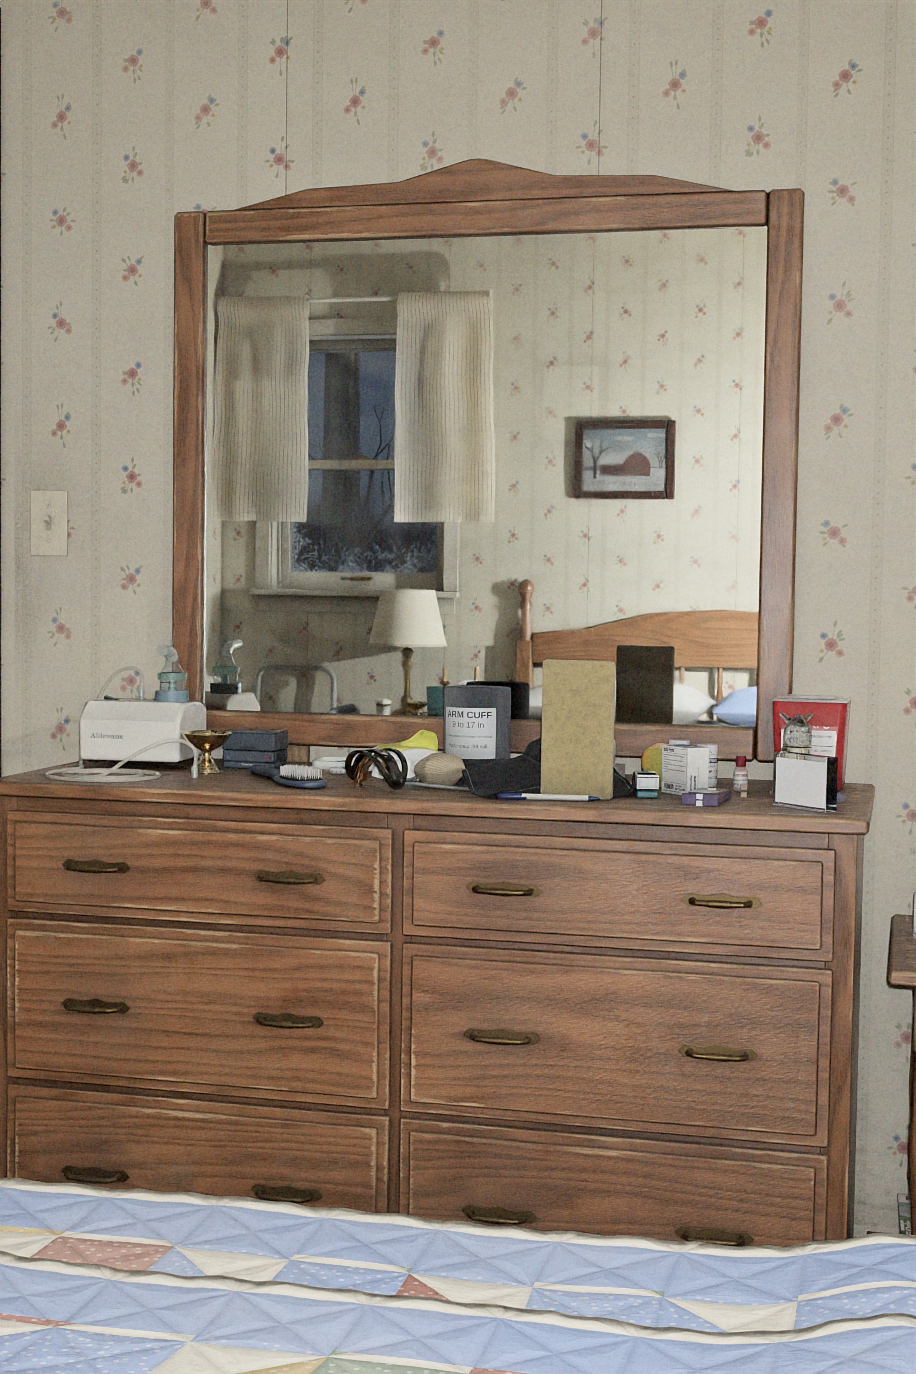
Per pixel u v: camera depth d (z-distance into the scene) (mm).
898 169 2805
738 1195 2470
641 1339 1090
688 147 2880
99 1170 2698
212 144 3072
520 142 2945
